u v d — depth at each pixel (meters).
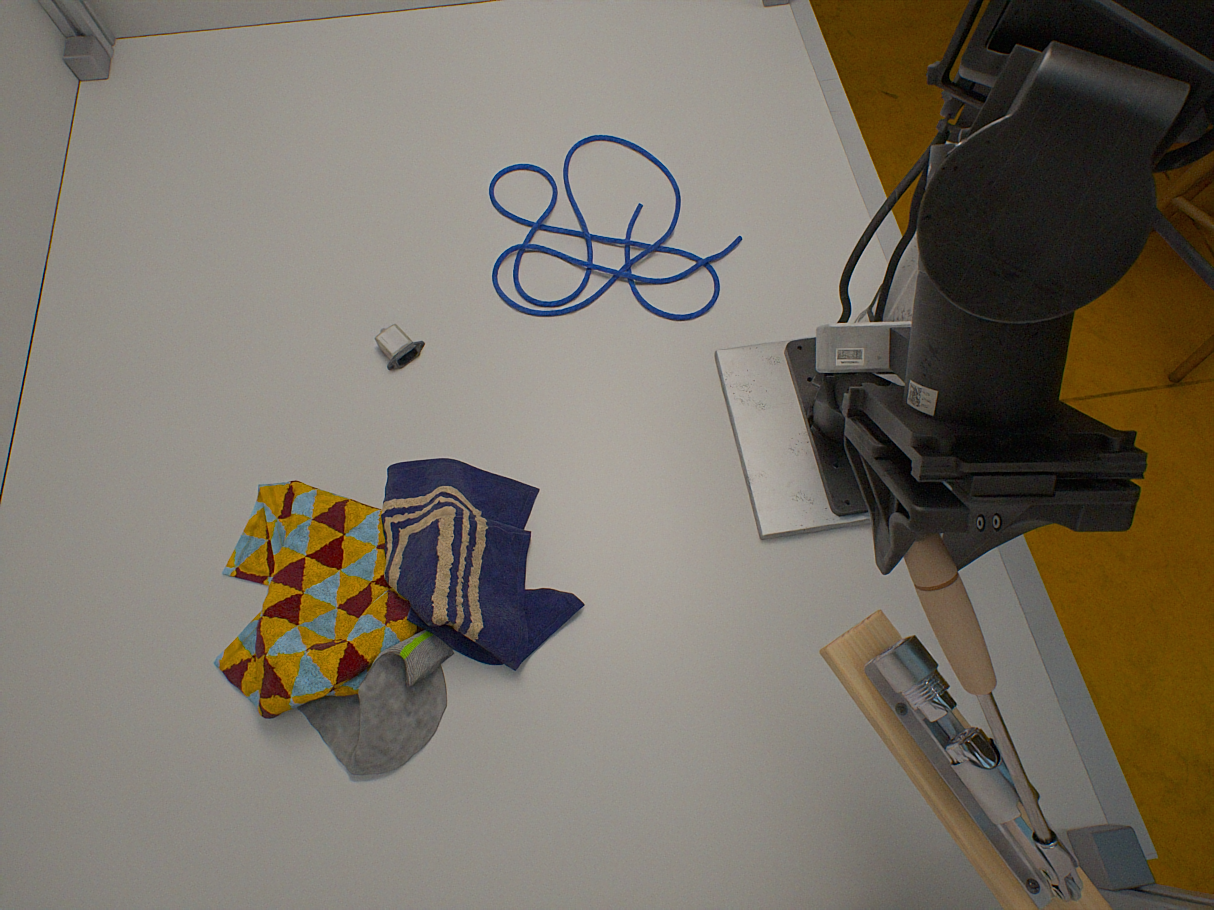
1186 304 1.945
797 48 1.044
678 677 0.695
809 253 0.897
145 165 0.965
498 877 0.630
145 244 0.912
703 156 0.964
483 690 0.692
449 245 0.908
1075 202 0.205
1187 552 1.673
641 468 0.783
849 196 0.933
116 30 1.053
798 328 0.853
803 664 0.699
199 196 0.943
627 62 1.037
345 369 0.837
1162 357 1.880
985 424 0.291
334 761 0.668
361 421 0.809
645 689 0.691
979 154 0.210
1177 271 1.988
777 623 0.715
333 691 0.655
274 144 0.979
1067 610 1.621
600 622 0.717
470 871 0.632
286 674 0.639
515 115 0.997
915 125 2.217
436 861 0.635
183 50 1.053
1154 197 0.198
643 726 0.678
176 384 0.830
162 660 0.707
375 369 0.836
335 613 0.702
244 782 0.662
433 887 0.627
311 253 0.904
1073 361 1.878
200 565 0.744
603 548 0.747
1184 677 1.563
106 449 0.798
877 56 2.339
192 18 1.053
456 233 0.915
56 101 0.971
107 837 0.646
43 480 0.784
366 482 0.780
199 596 0.731
